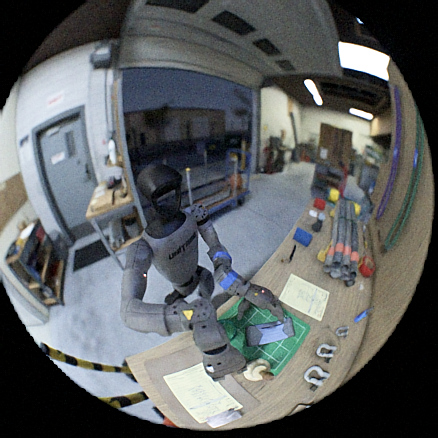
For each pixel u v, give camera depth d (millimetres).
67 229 1425
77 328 434
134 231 1315
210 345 130
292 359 152
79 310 642
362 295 211
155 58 1340
